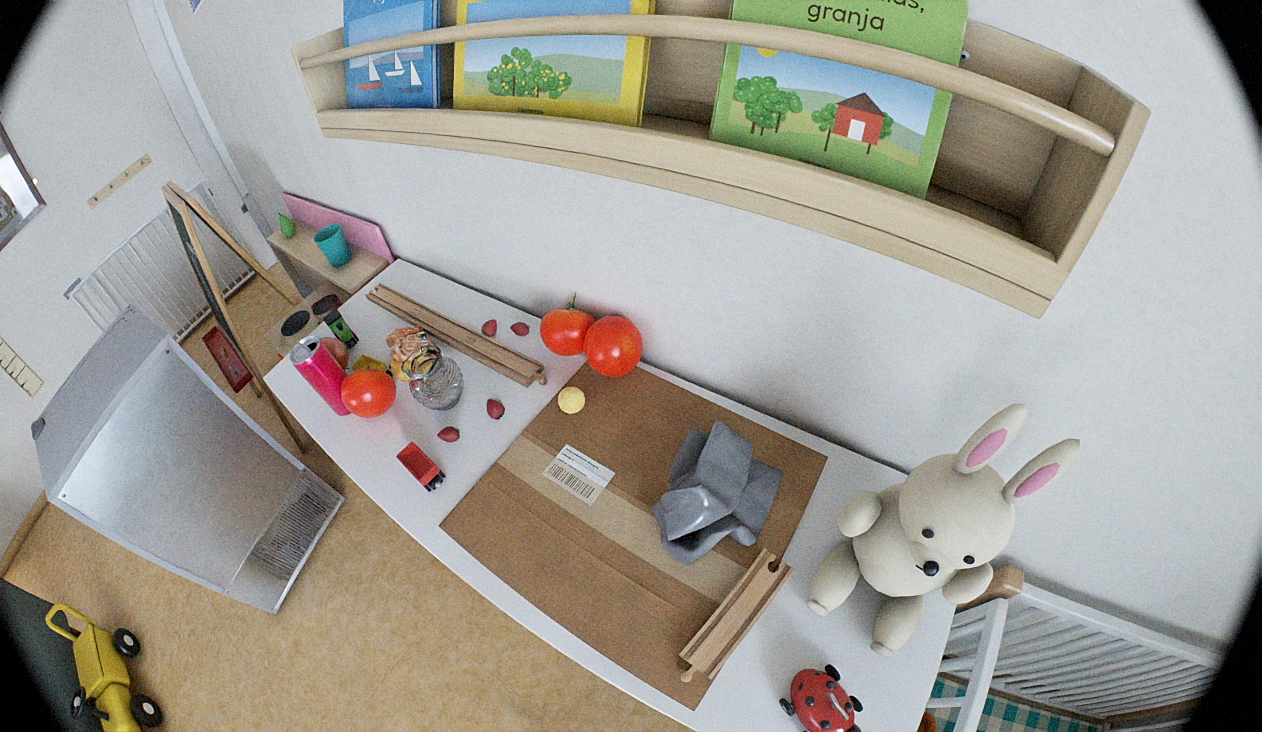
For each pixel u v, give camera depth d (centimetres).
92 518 51.2
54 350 122.6
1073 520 37.8
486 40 34.9
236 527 91.4
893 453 50.4
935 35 18.4
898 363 41.4
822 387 50.1
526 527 48.8
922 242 22.1
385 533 125.9
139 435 63.8
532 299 72.0
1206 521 22.8
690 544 44.1
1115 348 24.8
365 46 34.4
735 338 52.8
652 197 44.8
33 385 111.6
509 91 36.3
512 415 59.7
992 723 67.0
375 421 60.3
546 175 50.5
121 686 66.9
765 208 26.8
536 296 70.7
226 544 88.1
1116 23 12.1
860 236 24.3
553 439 56.3
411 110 38.4
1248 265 12.1
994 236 19.1
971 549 25.7
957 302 33.1
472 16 34.4
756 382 56.2
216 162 181.8
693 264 48.4
